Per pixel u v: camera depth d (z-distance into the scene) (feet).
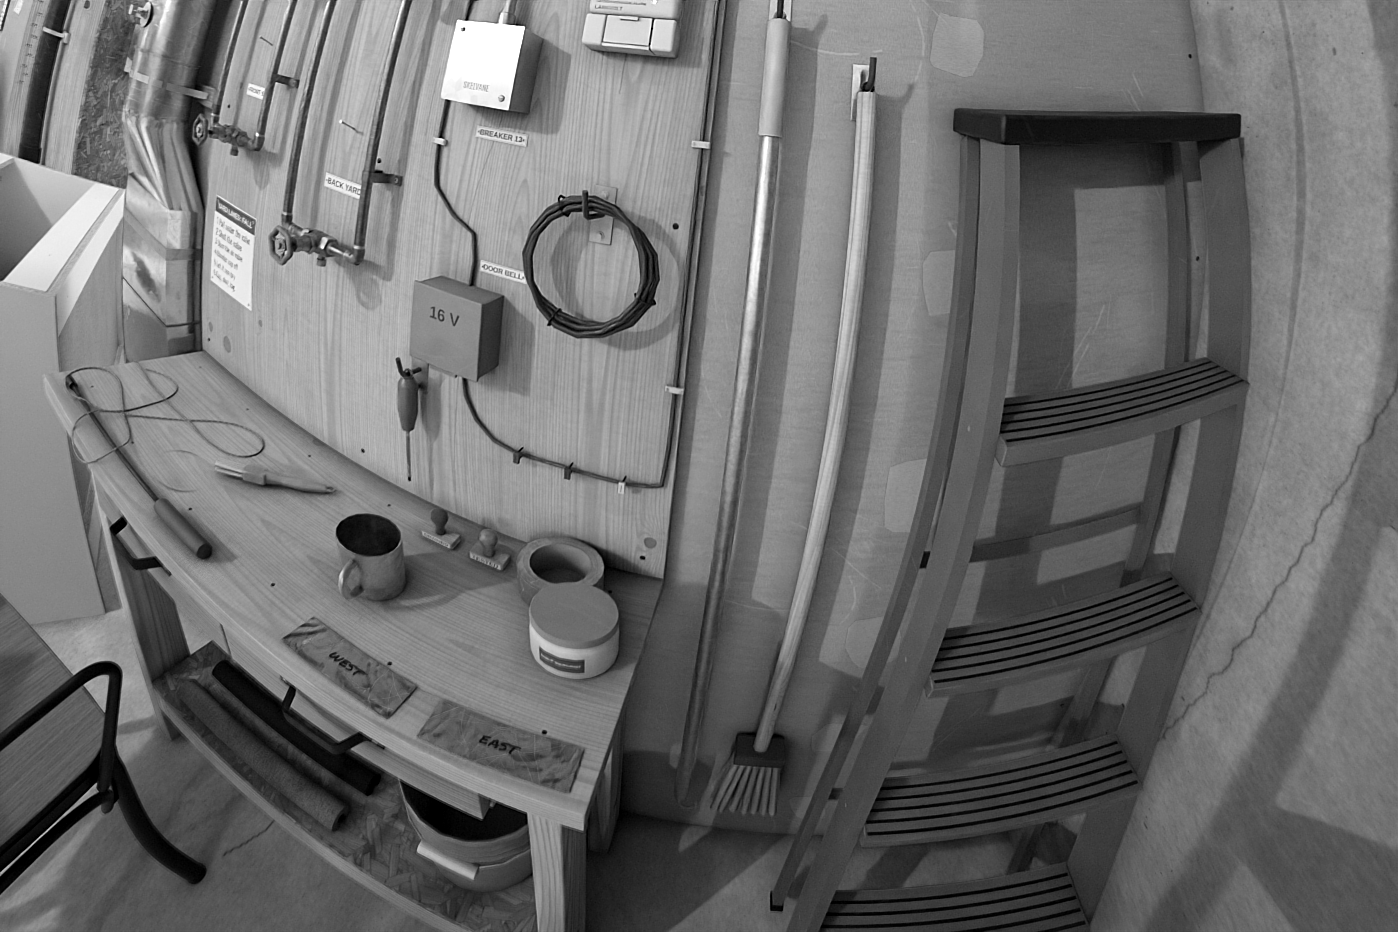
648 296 1.527
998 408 1.000
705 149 1.802
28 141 1.947
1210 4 1.681
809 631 1.042
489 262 1.703
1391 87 0.674
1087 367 1.378
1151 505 0.899
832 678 0.888
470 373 1.393
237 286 1.677
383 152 1.894
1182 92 1.701
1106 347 1.392
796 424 1.460
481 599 0.847
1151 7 1.850
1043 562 1.029
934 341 1.520
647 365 1.537
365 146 1.910
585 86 1.924
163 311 1.405
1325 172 0.907
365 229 1.662
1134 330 1.393
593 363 1.549
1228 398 0.784
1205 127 1.241
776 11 1.904
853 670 0.901
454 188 1.820
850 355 1.424
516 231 1.745
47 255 1.115
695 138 1.819
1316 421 0.533
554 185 1.798
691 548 1.272
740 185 1.801
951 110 1.815
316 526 0.854
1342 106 0.883
